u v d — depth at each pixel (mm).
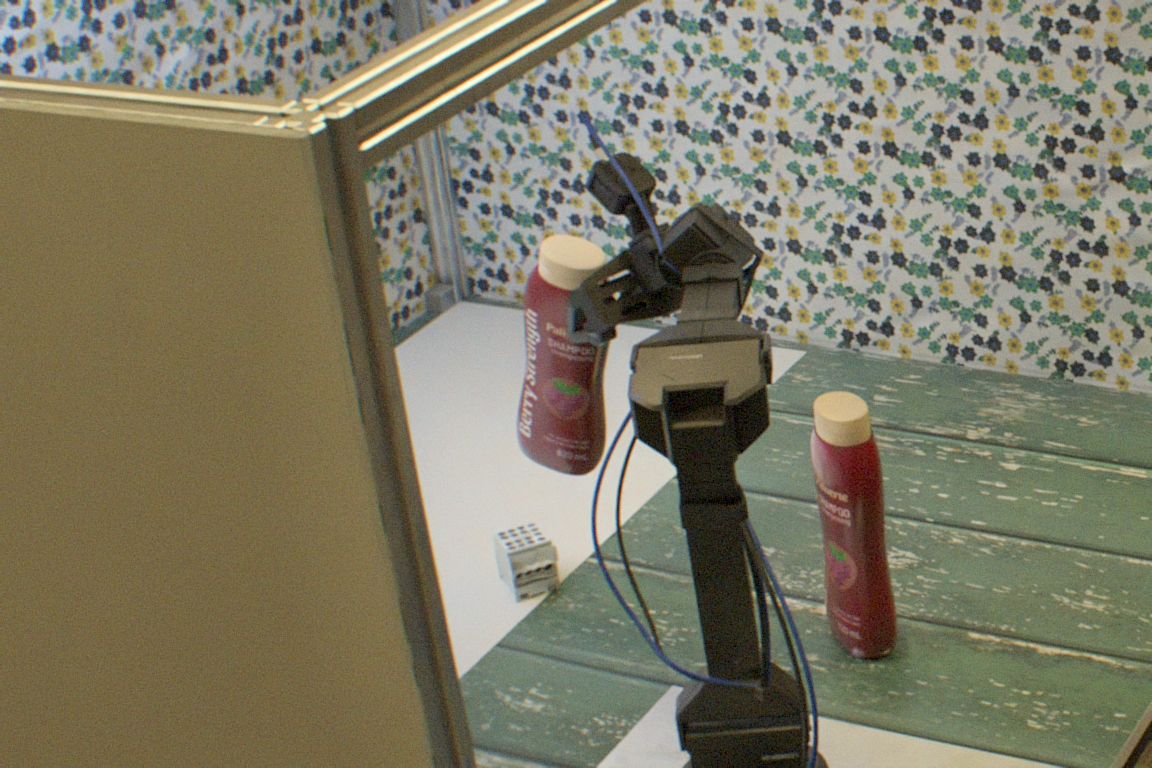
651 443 1652
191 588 1051
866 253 2663
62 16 2211
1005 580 2267
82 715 1132
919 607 2228
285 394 969
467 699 2110
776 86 2607
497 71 1023
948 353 2683
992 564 2294
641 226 2006
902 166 2593
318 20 2594
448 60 987
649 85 2670
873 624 2127
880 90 2560
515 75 1036
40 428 1044
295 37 2561
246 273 946
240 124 919
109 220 964
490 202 2835
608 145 2730
